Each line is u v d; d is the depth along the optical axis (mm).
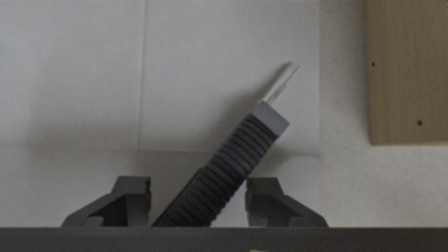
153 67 163
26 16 157
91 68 159
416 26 140
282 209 126
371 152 174
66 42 158
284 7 174
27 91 154
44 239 89
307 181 168
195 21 167
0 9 156
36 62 156
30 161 152
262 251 88
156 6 165
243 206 163
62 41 158
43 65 156
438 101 128
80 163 155
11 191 150
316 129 171
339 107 174
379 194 173
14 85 154
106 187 155
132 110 160
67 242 88
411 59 143
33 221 150
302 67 172
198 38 167
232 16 170
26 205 150
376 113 169
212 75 166
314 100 172
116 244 89
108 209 121
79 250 86
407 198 175
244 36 170
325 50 176
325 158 171
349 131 174
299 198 167
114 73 160
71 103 156
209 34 168
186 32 166
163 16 165
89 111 157
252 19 171
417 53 139
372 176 173
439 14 128
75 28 159
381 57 164
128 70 161
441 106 126
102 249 87
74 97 157
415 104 140
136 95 161
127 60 161
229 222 161
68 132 155
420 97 137
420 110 137
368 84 176
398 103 151
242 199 163
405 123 147
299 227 100
